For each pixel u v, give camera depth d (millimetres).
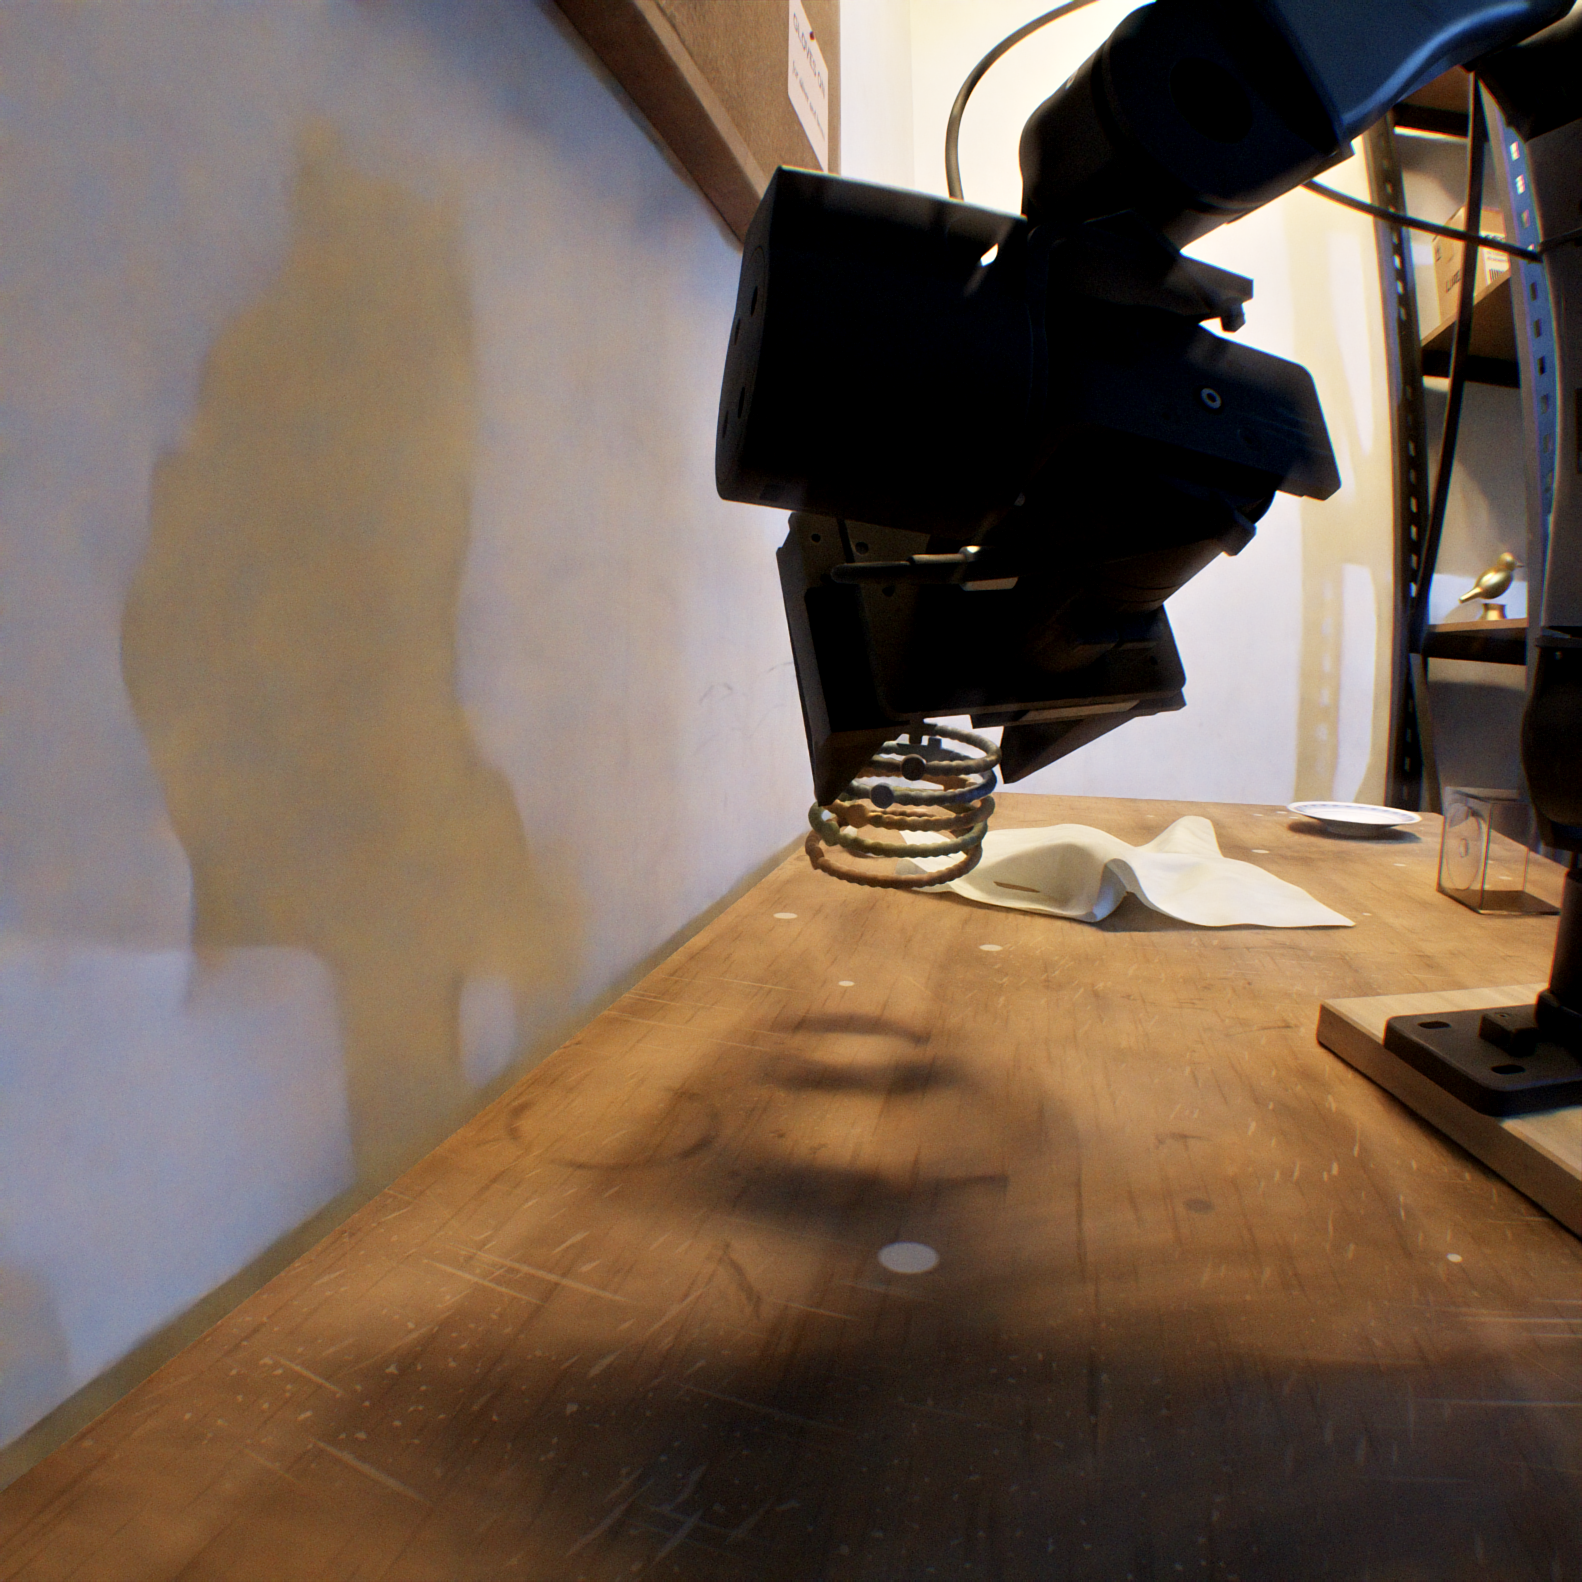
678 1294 236
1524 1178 250
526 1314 224
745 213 606
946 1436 184
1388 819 936
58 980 188
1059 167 234
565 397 422
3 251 153
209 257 212
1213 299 208
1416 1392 176
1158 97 200
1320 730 1699
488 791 382
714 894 682
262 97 216
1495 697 1609
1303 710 1703
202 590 229
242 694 247
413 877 333
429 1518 154
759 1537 156
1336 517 1646
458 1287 232
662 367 533
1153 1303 226
